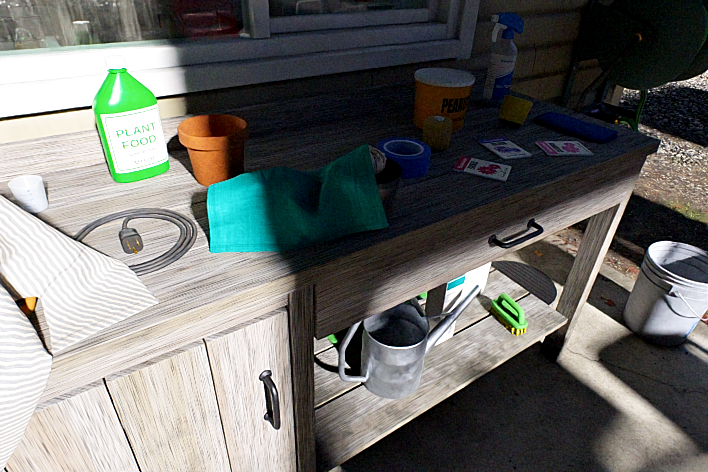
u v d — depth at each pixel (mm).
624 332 1830
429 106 1166
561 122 1250
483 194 922
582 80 1944
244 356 730
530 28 1607
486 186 952
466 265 980
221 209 695
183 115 1027
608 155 1117
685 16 1505
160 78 986
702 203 2791
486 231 960
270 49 1127
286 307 753
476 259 992
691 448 1419
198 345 666
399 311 1318
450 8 1380
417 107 1200
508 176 996
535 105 1428
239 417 797
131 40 5844
